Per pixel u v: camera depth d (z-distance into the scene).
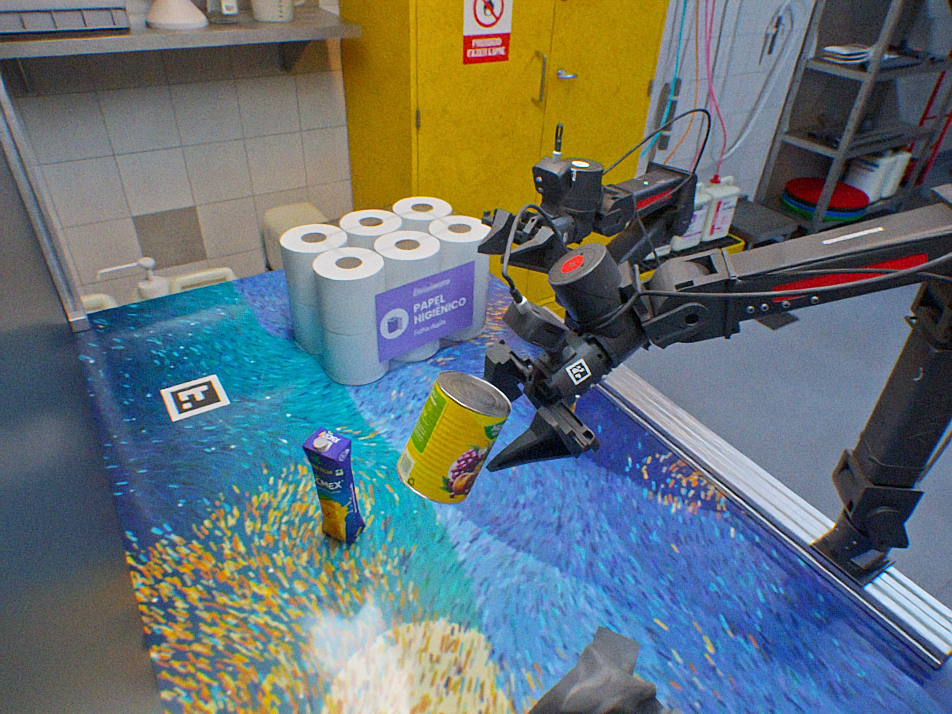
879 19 3.412
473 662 0.694
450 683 0.675
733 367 2.537
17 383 0.438
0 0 1.323
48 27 1.393
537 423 0.587
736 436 2.207
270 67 1.904
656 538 0.840
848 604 0.773
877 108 3.780
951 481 2.077
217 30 1.534
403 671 0.683
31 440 0.419
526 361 0.633
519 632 0.725
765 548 0.835
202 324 1.196
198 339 1.156
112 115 1.750
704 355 2.595
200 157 1.926
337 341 1.019
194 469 0.902
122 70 1.710
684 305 0.579
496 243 0.870
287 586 0.759
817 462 2.121
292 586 0.759
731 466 0.911
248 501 0.860
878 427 0.678
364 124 1.978
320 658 0.690
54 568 0.359
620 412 1.044
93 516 0.598
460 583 0.773
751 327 2.784
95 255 1.907
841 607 0.769
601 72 1.982
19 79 1.601
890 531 0.706
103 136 1.763
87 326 1.161
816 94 3.448
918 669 0.710
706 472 0.925
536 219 0.869
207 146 1.921
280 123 2.003
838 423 2.287
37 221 1.061
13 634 0.248
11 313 0.517
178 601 0.737
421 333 1.094
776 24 2.934
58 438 0.543
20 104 1.629
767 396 2.396
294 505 0.858
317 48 1.949
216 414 0.997
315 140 2.090
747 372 2.514
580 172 0.879
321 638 0.708
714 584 0.787
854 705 0.675
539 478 0.918
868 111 3.816
